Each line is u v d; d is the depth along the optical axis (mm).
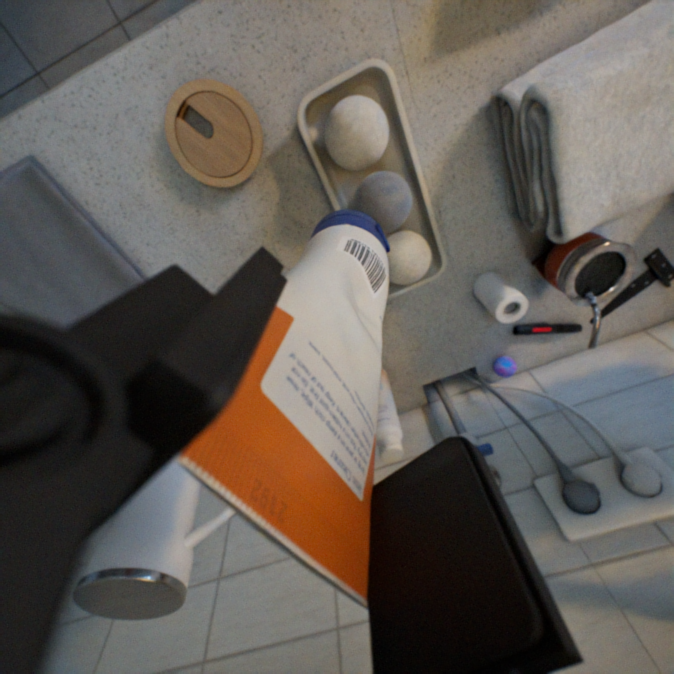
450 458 74
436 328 552
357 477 79
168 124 355
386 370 593
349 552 65
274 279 51
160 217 423
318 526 59
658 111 306
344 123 327
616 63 284
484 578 53
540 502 453
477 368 609
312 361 72
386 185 365
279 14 329
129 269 442
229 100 348
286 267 473
